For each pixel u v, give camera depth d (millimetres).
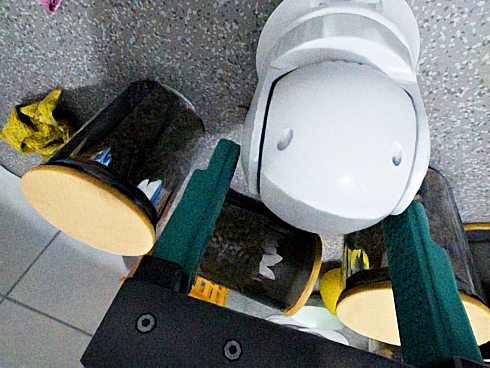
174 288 84
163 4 222
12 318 412
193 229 100
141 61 262
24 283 433
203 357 64
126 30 245
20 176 471
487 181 263
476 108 220
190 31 232
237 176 342
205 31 229
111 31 249
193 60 249
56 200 216
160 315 68
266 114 128
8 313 411
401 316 115
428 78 213
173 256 92
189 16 224
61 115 328
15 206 453
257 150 120
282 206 122
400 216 137
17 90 329
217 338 68
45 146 340
